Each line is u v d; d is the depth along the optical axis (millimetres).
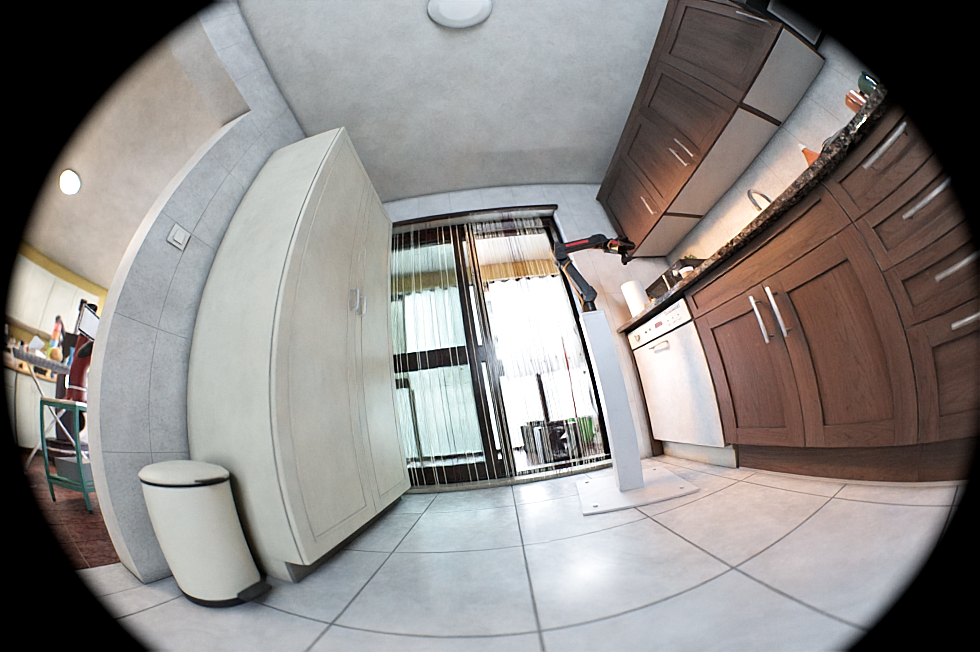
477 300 1854
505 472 1545
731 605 193
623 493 929
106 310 277
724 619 168
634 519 693
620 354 1610
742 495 587
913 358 149
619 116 1287
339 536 585
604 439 1692
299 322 680
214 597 185
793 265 473
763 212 485
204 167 488
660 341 1213
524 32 650
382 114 1137
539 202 1958
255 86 504
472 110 1234
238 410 518
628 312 1689
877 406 250
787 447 580
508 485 1398
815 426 443
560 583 436
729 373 823
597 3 378
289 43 387
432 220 1879
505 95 1133
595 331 1138
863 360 300
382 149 1429
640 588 348
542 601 376
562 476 1410
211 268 649
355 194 1106
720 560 340
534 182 1999
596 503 889
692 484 831
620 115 1277
